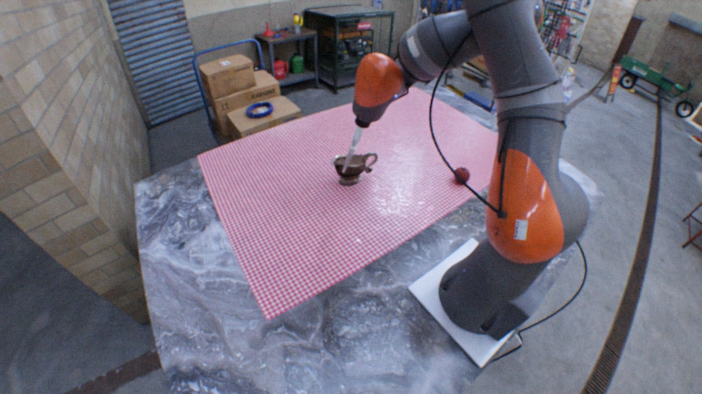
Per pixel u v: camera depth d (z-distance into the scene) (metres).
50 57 0.725
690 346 1.150
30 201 0.632
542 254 0.407
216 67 1.744
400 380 0.579
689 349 1.137
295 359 0.608
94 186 0.900
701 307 1.344
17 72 0.496
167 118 2.951
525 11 0.350
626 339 1.278
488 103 2.665
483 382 1.213
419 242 0.878
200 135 2.756
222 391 0.531
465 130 1.386
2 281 1.303
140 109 2.670
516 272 0.536
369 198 1.008
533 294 0.568
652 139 3.509
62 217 0.743
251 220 0.914
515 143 0.424
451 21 0.506
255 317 0.679
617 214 2.123
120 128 1.623
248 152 1.182
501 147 0.443
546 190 0.387
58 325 1.197
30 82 0.562
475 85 4.037
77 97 0.945
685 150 3.413
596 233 1.951
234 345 0.617
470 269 0.619
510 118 0.422
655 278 1.588
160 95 2.736
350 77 3.700
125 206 1.217
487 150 1.267
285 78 3.319
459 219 0.951
